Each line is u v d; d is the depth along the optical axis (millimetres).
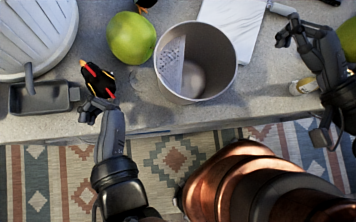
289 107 491
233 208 822
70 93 468
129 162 314
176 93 399
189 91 494
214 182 953
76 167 1355
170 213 1320
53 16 402
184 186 1151
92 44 510
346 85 334
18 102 487
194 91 494
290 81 499
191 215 1073
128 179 305
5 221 1308
